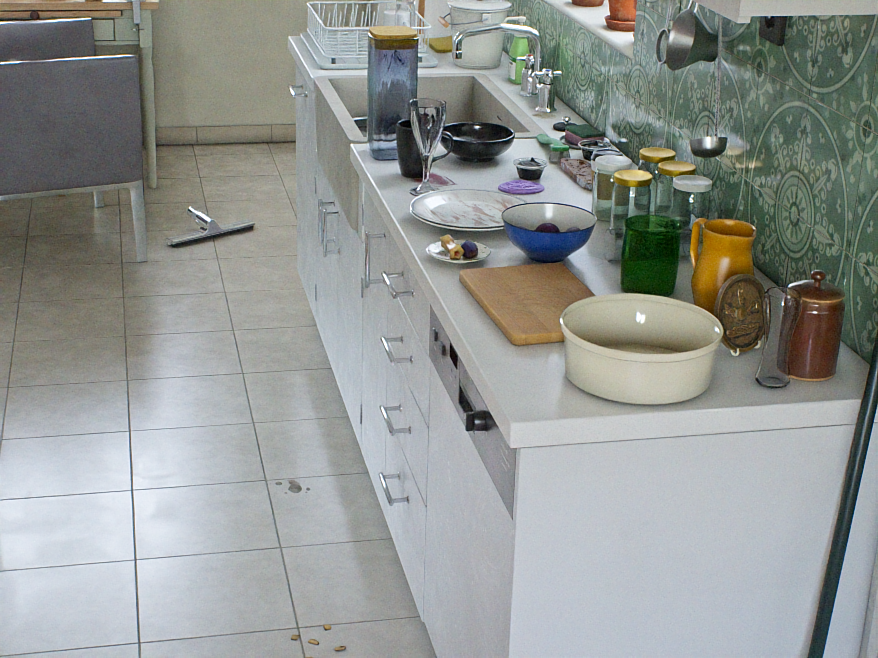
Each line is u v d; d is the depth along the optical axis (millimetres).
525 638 2181
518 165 3090
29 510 3570
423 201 2874
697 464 2127
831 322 2160
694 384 2110
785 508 2188
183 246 5337
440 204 2887
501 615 2239
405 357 2909
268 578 3320
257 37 6463
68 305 4786
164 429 3987
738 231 2406
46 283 4960
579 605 2178
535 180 3105
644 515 2141
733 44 2702
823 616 2199
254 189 5992
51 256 5203
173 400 4155
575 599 2173
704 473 2135
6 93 4751
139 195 5079
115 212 5671
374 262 3212
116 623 3142
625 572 2173
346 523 3553
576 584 2163
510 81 3936
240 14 6410
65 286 4940
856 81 2262
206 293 4922
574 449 2075
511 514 2129
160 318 4707
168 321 4686
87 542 3441
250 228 5531
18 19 5943
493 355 2252
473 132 3309
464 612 2497
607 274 2593
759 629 2264
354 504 3639
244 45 6464
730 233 2412
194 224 5567
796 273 2498
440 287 2512
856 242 2288
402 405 2970
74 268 5099
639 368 2072
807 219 2447
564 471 2085
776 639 2279
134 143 4994
